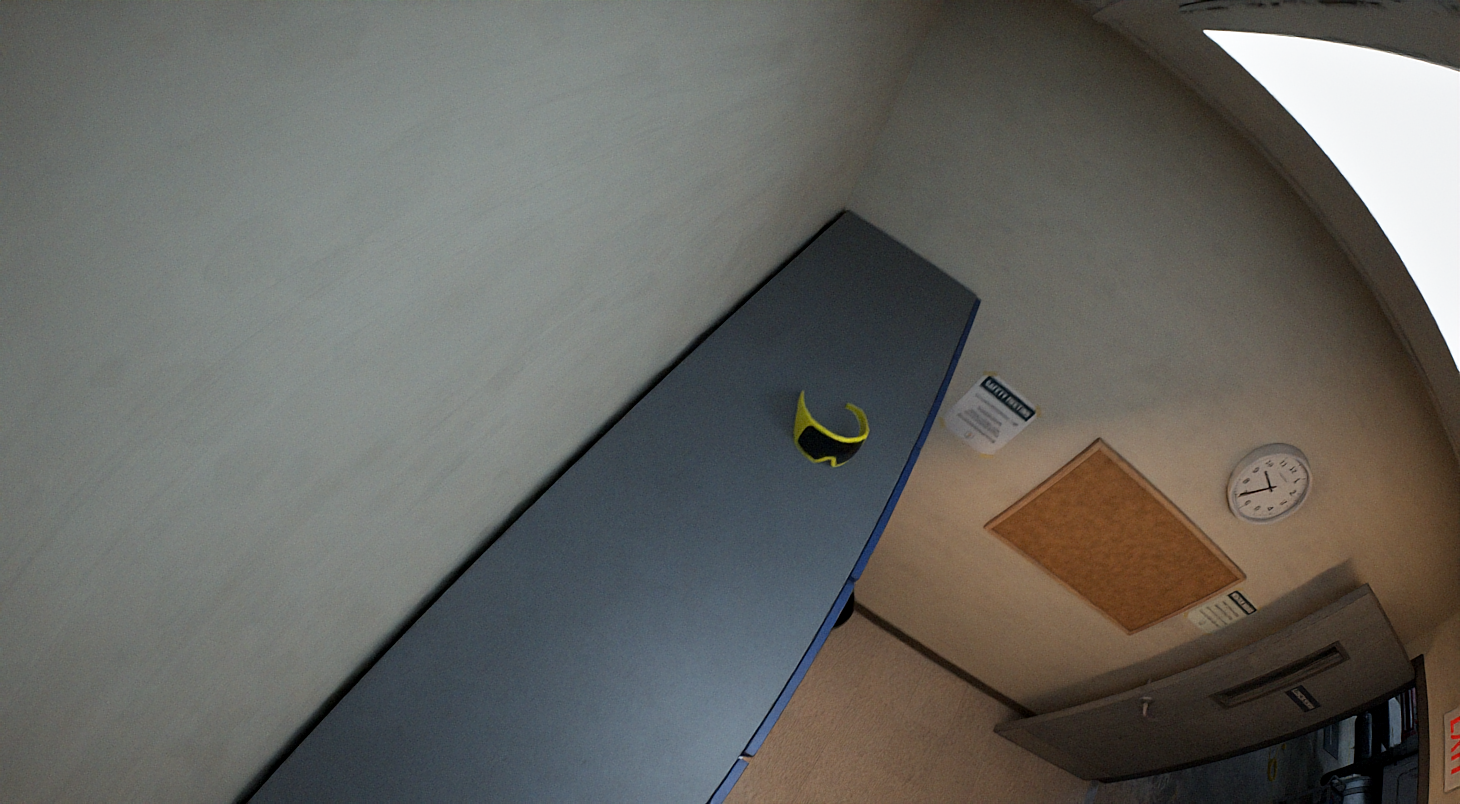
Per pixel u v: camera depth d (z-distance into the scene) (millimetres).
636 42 339
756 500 790
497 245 365
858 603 2578
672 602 666
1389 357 617
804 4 491
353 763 420
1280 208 710
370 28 171
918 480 1866
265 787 351
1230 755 1463
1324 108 128
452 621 568
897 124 1187
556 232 421
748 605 690
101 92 75
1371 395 694
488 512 630
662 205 550
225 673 280
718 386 899
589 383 680
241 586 275
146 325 145
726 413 871
